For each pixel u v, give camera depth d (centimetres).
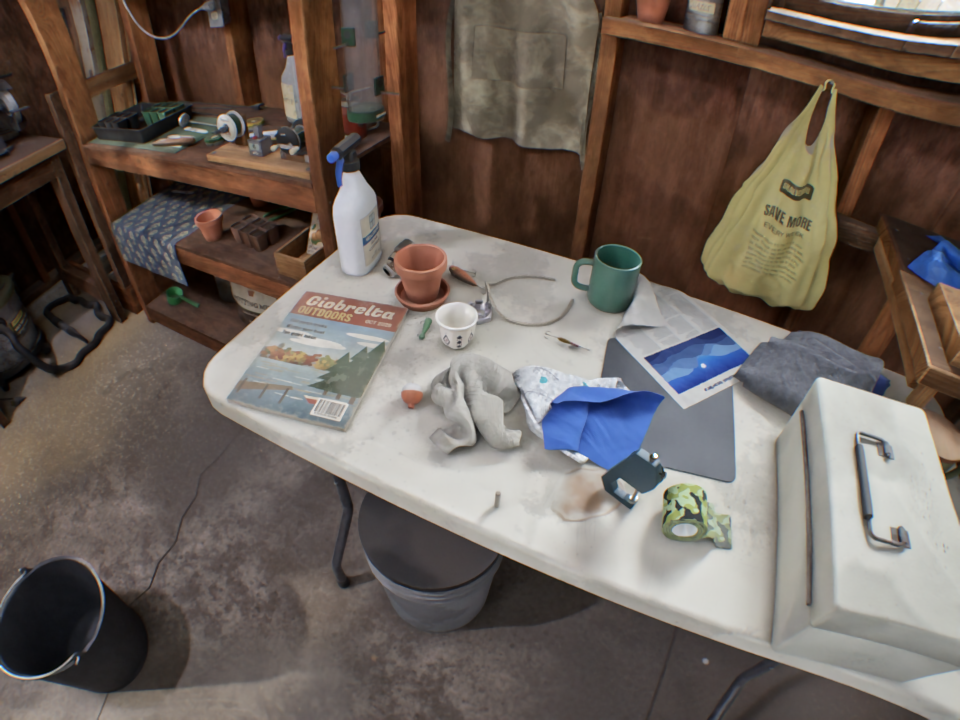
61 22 120.0
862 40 74.7
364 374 78.8
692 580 56.5
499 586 129.4
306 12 82.0
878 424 55.1
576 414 70.5
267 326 87.6
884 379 70.5
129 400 171.6
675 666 112.7
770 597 54.1
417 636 119.9
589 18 103.6
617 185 132.1
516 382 75.8
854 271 112.8
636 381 78.9
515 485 66.2
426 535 100.8
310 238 143.3
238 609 122.3
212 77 168.9
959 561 41.7
